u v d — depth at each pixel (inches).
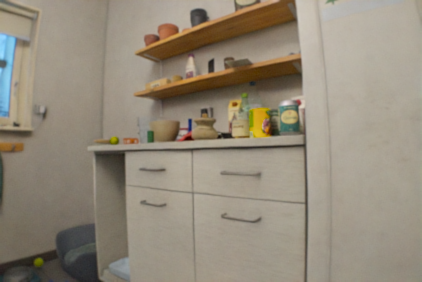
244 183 30.99
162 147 38.70
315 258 22.72
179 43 58.04
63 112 74.02
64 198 72.98
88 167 80.86
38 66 67.15
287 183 27.79
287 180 27.80
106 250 54.37
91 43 82.77
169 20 68.09
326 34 22.66
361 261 20.27
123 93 79.49
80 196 77.70
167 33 59.51
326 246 22.19
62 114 73.72
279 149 28.47
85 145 80.29
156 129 44.31
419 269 17.39
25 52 67.67
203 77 49.79
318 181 22.93
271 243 28.61
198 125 36.87
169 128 44.42
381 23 19.70
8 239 57.80
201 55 60.87
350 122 21.39
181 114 64.15
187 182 36.44
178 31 61.52
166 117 67.34
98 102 85.12
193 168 35.84
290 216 27.43
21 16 63.36
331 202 22.15
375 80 20.14
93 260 55.40
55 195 70.58
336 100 22.14
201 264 34.56
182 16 65.17
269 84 50.26
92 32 83.03
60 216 71.38
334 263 21.65
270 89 50.12
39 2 66.23
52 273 59.18
